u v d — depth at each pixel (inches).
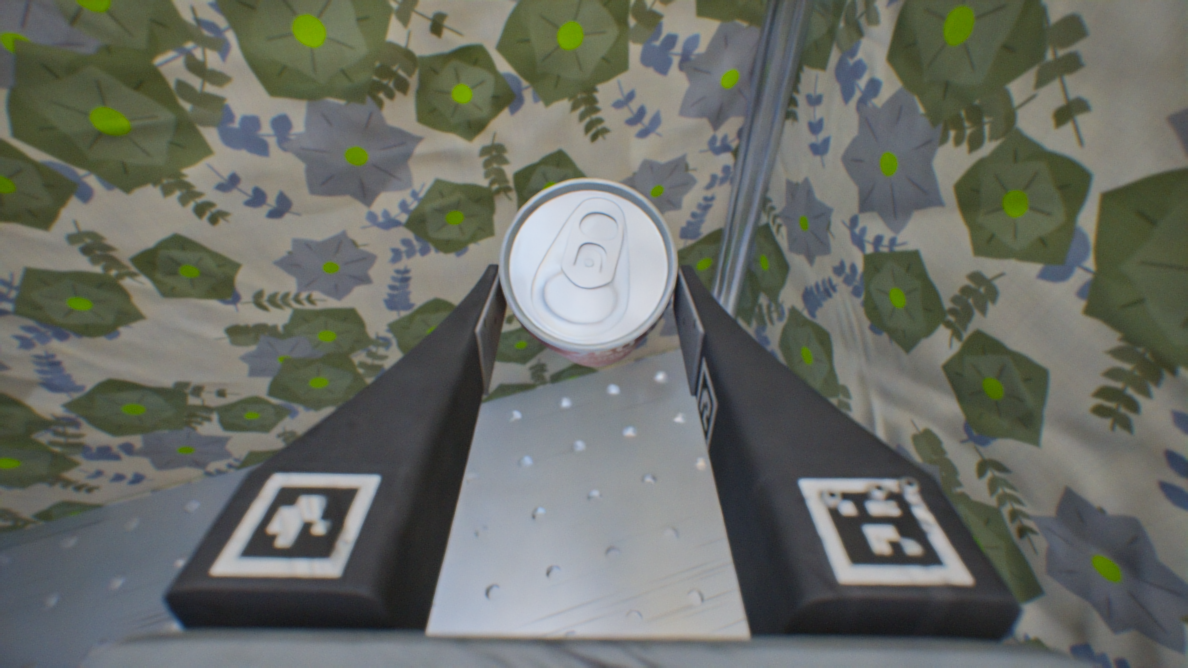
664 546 17.67
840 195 12.89
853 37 11.19
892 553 3.02
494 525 18.44
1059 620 10.06
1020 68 8.18
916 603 2.86
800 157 14.02
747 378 4.52
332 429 3.95
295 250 13.90
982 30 8.58
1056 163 8.03
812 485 3.44
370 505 3.34
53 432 16.26
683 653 2.49
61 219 11.70
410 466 3.66
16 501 18.12
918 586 2.87
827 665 2.45
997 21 8.33
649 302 6.37
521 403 21.42
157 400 16.46
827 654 2.48
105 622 17.19
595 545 17.83
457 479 4.61
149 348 14.91
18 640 17.03
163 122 10.84
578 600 16.80
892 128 10.82
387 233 14.31
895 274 11.81
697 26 12.45
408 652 2.50
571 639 2.59
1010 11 8.11
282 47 10.44
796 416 4.06
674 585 16.91
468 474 19.72
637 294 6.38
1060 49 7.61
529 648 2.52
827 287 14.37
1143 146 6.99
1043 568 10.09
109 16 9.40
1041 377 9.13
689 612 16.40
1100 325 8.02
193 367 15.88
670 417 20.65
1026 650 2.54
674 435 20.17
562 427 20.65
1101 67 7.21
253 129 11.41
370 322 16.54
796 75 13.29
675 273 6.24
